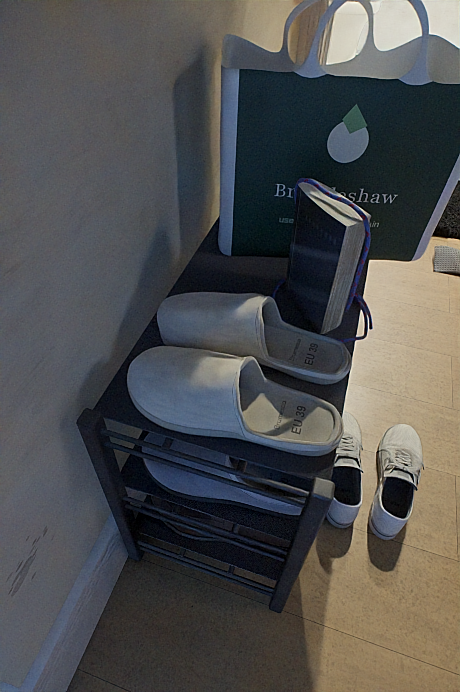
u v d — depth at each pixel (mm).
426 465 994
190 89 645
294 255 629
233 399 466
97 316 545
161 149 602
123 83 476
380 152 608
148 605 791
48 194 404
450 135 584
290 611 789
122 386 560
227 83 565
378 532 866
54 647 621
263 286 704
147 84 525
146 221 612
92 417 513
